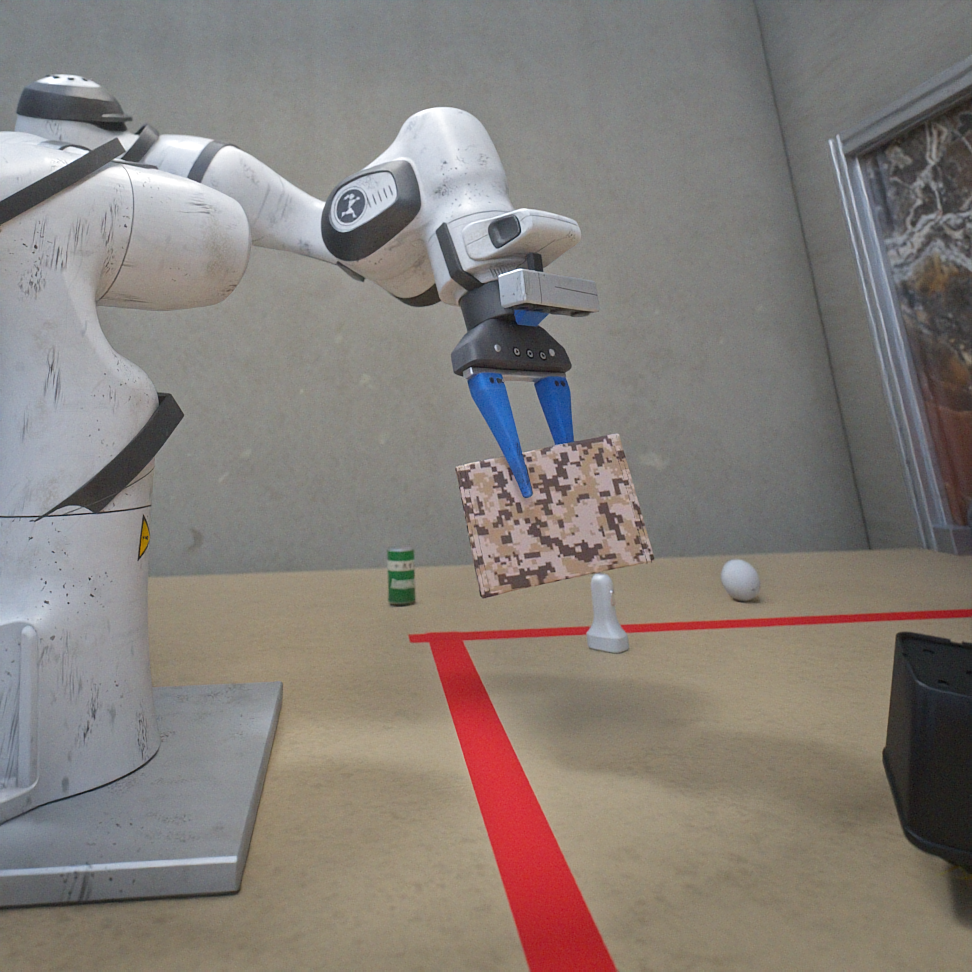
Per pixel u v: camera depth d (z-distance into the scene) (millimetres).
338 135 1695
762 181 1732
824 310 1628
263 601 997
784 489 1512
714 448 1528
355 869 385
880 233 1409
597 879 371
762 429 1547
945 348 1262
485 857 393
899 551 1240
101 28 1740
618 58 1813
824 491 1516
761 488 1509
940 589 965
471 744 532
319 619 895
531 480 576
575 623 847
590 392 1547
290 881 376
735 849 394
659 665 694
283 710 607
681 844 400
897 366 1327
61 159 561
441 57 1779
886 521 1446
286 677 688
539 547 559
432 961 317
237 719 549
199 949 328
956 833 339
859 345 1520
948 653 385
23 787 427
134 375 547
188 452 1455
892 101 1432
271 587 1086
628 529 563
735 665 688
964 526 1225
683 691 625
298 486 1449
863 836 403
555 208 1674
